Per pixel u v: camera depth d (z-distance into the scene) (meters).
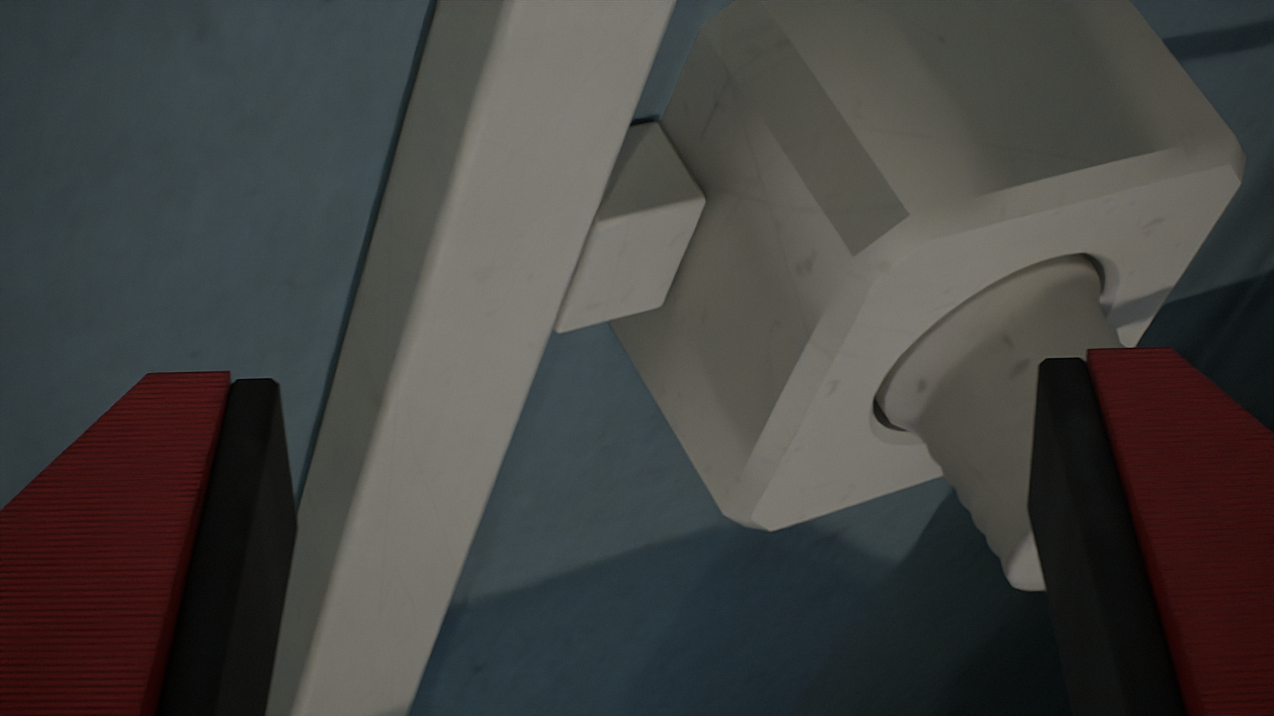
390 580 0.374
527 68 0.285
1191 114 0.333
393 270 0.320
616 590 0.461
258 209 0.309
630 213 0.324
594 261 0.328
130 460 0.090
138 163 0.289
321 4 0.283
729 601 0.493
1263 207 0.467
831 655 0.549
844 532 0.493
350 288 0.334
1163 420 0.091
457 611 0.434
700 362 0.345
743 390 0.336
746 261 0.328
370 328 0.331
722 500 0.349
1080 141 0.322
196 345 0.327
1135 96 0.331
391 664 0.399
